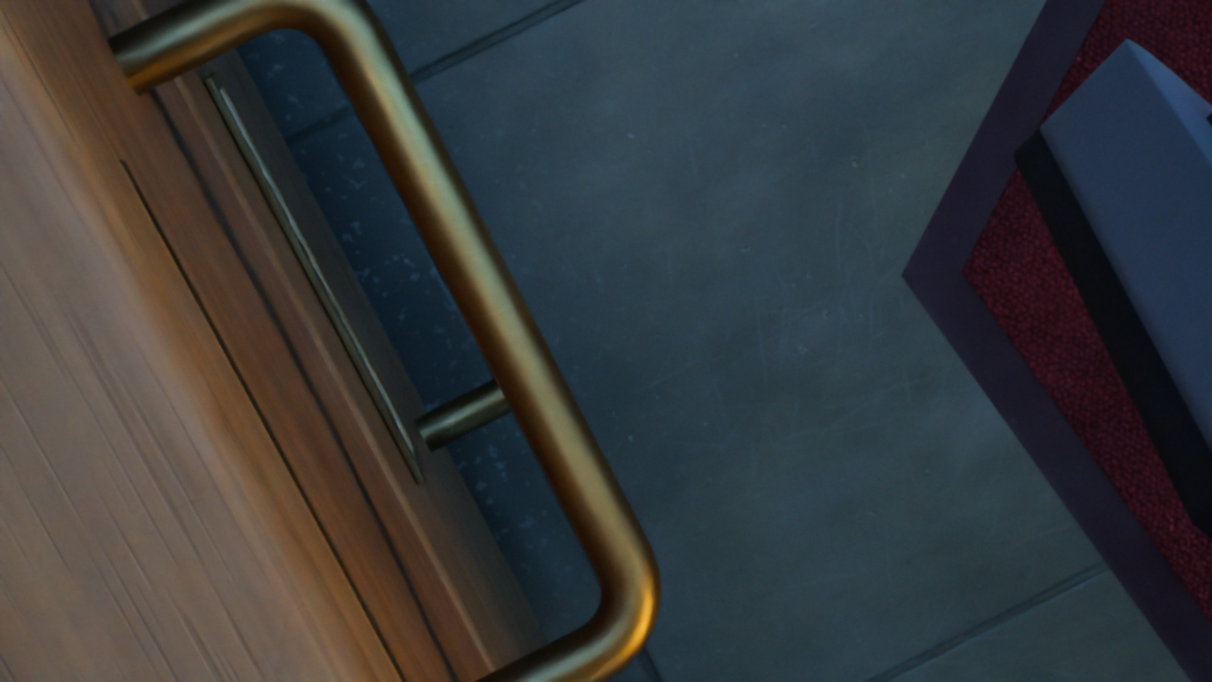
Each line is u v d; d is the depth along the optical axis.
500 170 1.094
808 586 1.137
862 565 1.138
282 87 1.080
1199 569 1.149
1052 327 1.125
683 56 1.095
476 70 1.087
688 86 1.097
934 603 1.144
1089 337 1.127
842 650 1.143
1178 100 0.103
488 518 1.117
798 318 1.118
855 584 1.139
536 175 1.096
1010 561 1.145
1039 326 1.124
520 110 1.091
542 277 1.103
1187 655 1.159
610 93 1.094
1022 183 1.113
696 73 1.097
